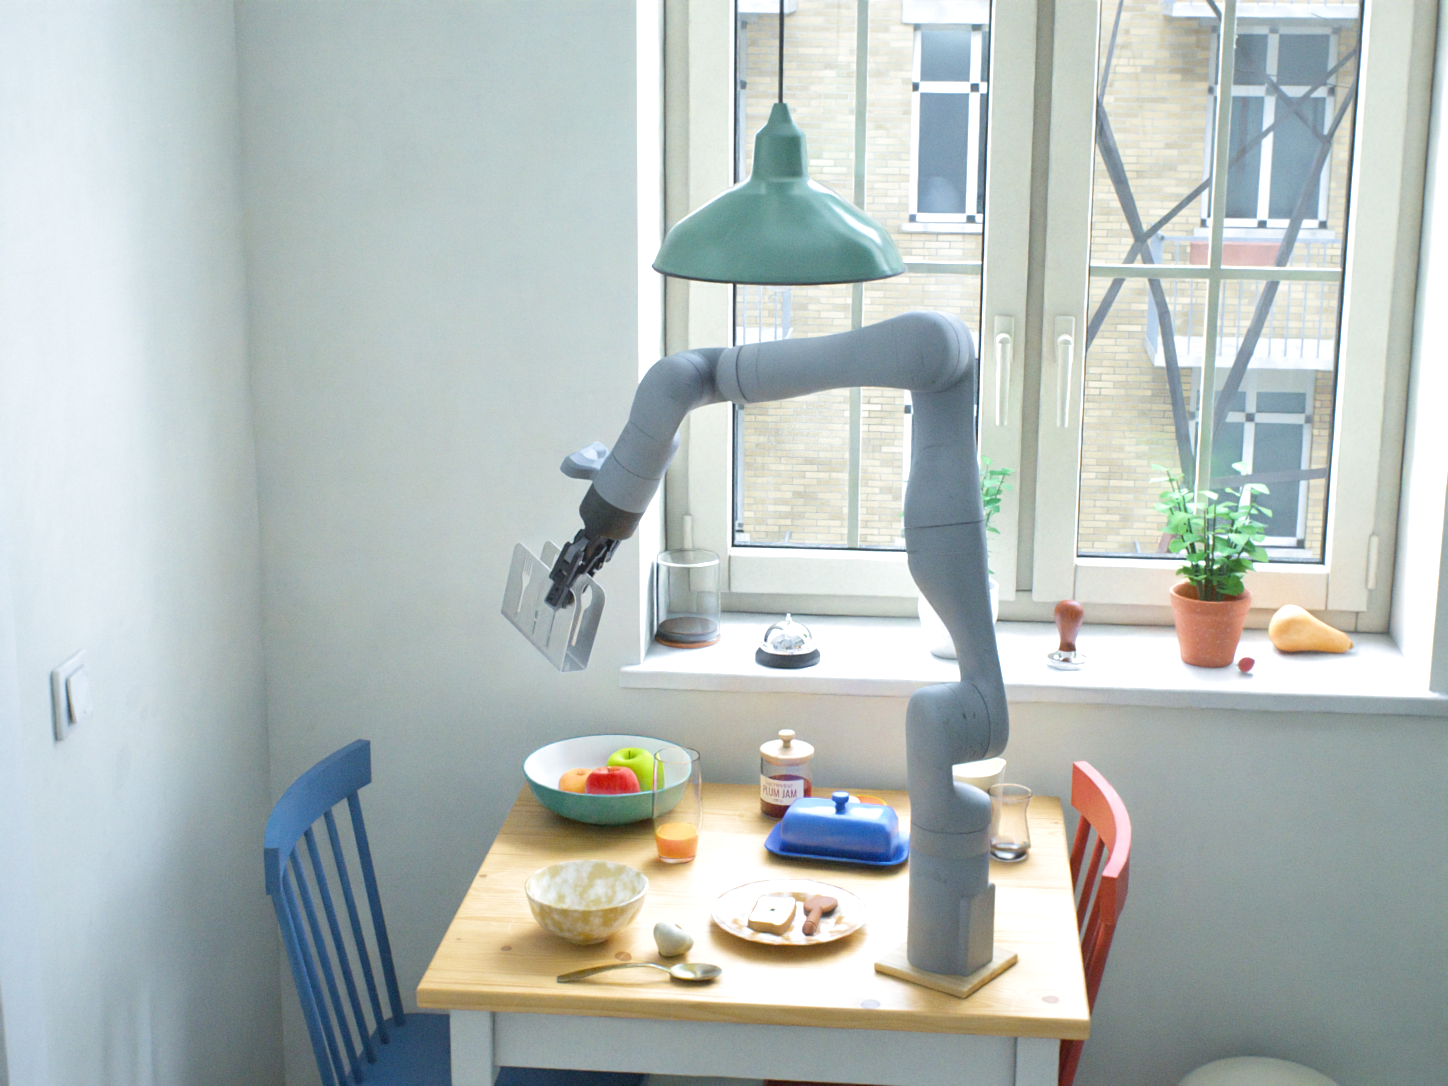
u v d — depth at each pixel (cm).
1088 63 310.7
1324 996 314.4
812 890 271.2
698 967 252.1
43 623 237.4
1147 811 310.2
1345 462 320.8
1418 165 312.1
